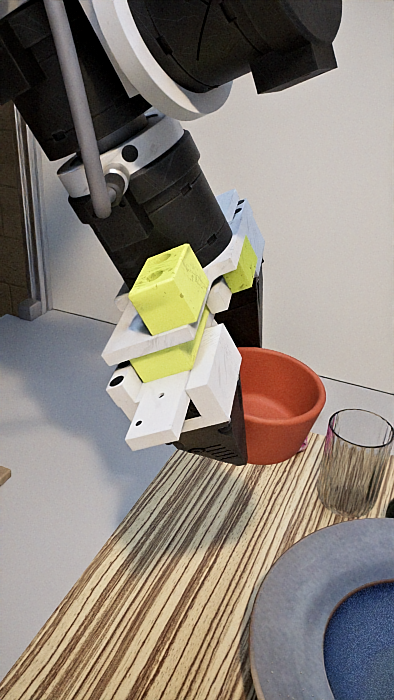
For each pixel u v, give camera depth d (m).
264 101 0.743
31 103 0.228
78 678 0.462
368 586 0.500
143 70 0.193
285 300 0.850
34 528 0.594
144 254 0.256
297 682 0.414
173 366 0.239
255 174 0.788
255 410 0.354
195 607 0.523
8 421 0.747
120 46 0.189
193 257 0.238
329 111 0.718
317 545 0.517
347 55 0.684
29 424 0.743
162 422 0.218
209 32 0.184
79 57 0.217
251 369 0.356
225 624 0.509
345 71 0.692
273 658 0.424
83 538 0.586
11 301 2.478
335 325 0.836
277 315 0.866
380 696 0.452
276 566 0.491
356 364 0.848
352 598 0.492
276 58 0.190
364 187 0.740
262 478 0.675
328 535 0.526
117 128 0.230
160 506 0.629
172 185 0.246
